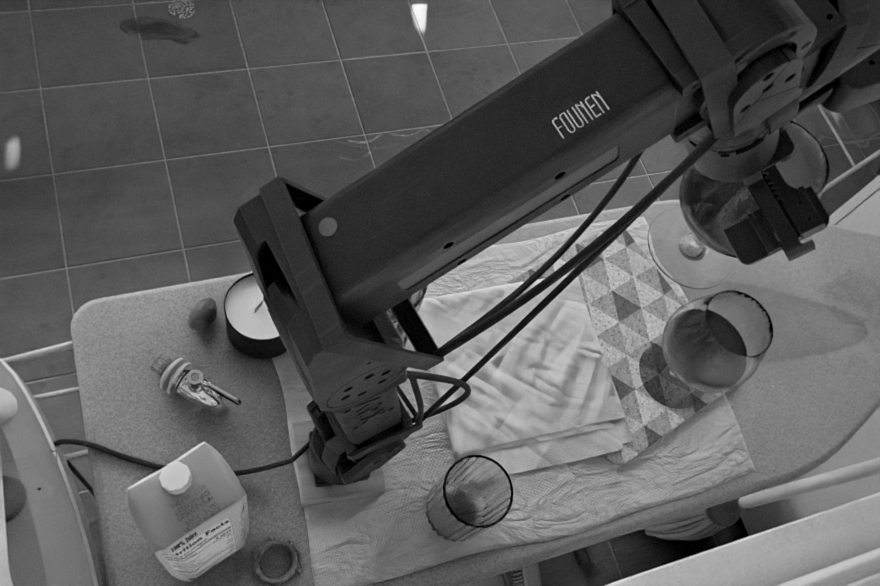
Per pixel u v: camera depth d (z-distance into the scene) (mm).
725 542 1786
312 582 745
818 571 701
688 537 1635
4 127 1855
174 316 827
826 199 2296
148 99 1969
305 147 2004
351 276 364
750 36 338
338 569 753
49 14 2015
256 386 813
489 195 357
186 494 572
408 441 821
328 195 1958
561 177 363
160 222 1835
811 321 993
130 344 805
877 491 1356
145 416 778
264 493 770
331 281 366
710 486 869
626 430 871
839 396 955
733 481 878
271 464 763
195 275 1797
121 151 1892
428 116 2126
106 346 799
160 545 555
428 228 360
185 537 562
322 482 762
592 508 831
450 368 860
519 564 795
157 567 723
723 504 1540
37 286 1711
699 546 1769
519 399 862
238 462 777
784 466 899
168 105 1973
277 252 370
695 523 1595
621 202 2137
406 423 669
